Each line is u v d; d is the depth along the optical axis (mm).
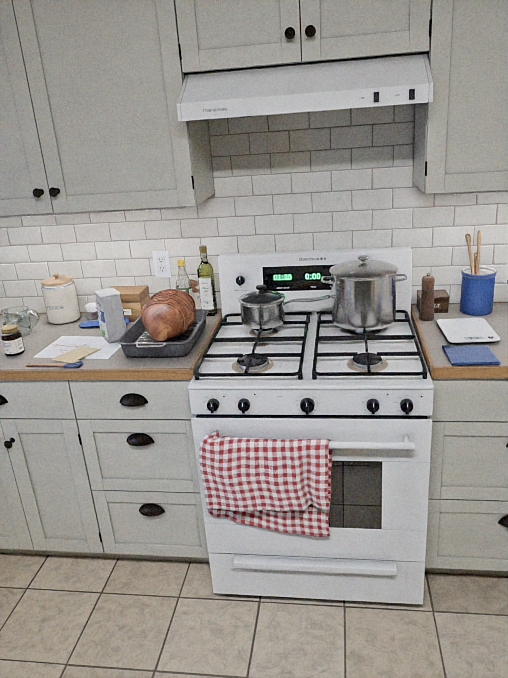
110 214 2385
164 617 2103
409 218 2225
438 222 2215
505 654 1866
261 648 1952
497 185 1834
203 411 1861
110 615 2129
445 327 2041
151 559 2380
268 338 2058
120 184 2009
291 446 1766
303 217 2280
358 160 2172
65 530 2282
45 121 1956
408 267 2211
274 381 1819
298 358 1972
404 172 2165
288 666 1882
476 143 1805
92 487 2173
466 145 1811
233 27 1778
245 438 1806
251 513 1961
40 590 2268
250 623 2051
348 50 1751
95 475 2149
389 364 1871
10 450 2161
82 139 1969
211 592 2197
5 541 2339
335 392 1770
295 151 2193
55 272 2516
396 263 2213
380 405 1766
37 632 2081
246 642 1979
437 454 1918
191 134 1949
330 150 2173
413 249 2267
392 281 2023
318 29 1741
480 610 2033
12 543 2338
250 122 2175
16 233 2473
